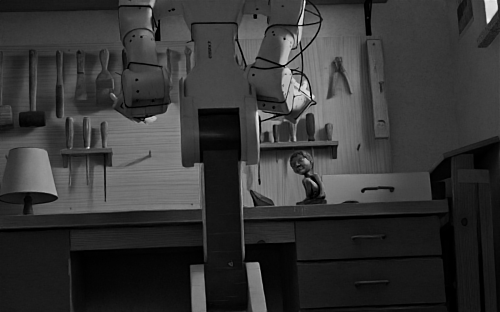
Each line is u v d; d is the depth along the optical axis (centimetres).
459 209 371.7
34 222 352.7
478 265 367.6
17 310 347.7
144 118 341.2
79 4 429.6
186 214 356.1
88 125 418.6
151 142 422.5
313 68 433.3
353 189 371.5
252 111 313.9
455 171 374.8
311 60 434.1
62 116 419.7
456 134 432.6
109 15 436.4
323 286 354.9
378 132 422.3
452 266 409.8
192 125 310.8
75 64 428.3
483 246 369.1
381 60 431.1
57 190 416.0
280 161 423.6
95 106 424.7
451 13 437.2
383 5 443.9
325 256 357.3
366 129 428.6
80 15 435.7
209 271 306.4
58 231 354.4
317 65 433.7
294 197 420.5
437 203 361.6
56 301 349.0
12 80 425.3
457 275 366.3
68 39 433.1
